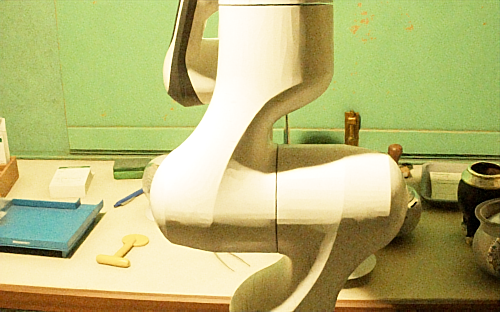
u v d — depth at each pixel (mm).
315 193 751
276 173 774
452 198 1444
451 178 1529
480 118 1573
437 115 1581
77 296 1189
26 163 1693
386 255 1273
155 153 1681
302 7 717
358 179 753
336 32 1542
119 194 1527
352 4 1517
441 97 1566
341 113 1603
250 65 730
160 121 1653
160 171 787
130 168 1585
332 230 755
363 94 1583
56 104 1703
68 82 1643
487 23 1499
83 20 1588
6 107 1720
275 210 755
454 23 1507
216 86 772
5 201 1438
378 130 1601
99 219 1427
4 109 1722
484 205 1185
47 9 1624
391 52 1544
